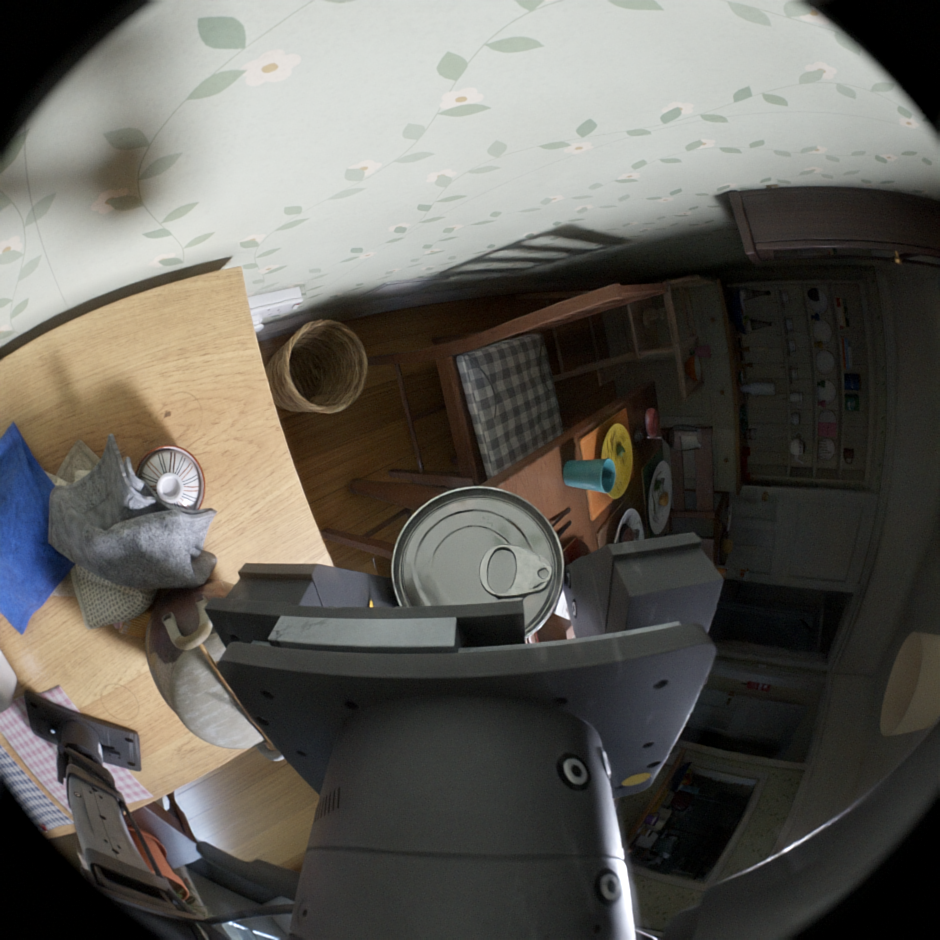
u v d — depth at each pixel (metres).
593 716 0.068
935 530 1.340
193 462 0.343
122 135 0.093
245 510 0.433
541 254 1.030
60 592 0.230
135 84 0.059
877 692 1.670
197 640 0.239
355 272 0.738
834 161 0.245
